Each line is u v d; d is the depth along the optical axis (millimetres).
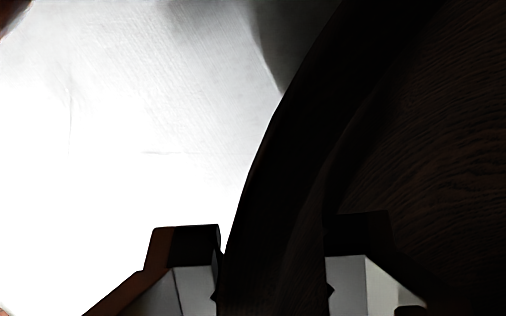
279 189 125
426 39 155
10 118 191
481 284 234
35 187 207
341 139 150
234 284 139
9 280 229
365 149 171
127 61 186
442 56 169
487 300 237
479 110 196
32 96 188
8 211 211
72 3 173
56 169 204
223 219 227
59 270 230
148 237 227
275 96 200
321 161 123
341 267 155
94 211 216
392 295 148
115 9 176
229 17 182
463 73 182
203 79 193
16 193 207
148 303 152
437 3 107
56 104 191
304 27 188
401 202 201
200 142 206
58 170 205
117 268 234
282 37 189
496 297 238
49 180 206
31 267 227
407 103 174
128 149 204
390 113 170
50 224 217
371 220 163
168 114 198
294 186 125
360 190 182
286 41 190
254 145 210
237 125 205
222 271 138
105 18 177
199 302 162
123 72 188
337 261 155
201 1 178
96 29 179
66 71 185
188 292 160
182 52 187
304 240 162
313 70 112
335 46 109
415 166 196
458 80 183
